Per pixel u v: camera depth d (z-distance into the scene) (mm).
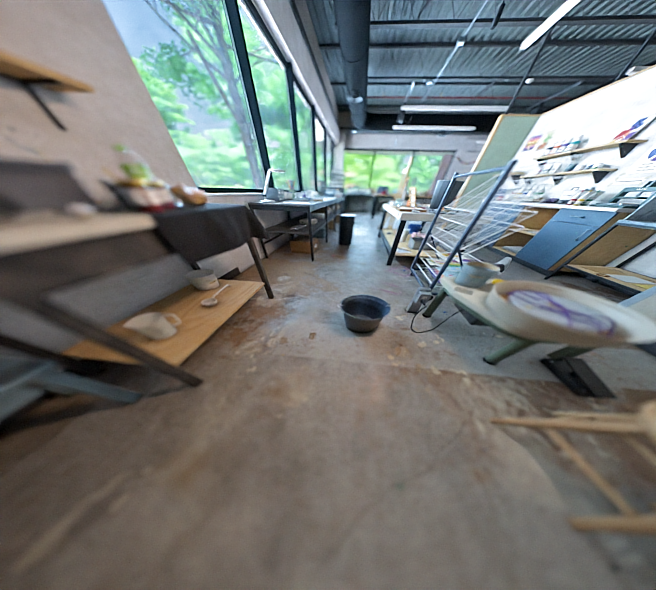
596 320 646
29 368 485
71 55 685
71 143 714
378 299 1174
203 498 523
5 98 574
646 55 3478
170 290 1191
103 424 675
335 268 2124
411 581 422
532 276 2109
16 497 513
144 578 414
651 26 2892
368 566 437
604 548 471
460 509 521
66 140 701
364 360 973
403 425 706
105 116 794
